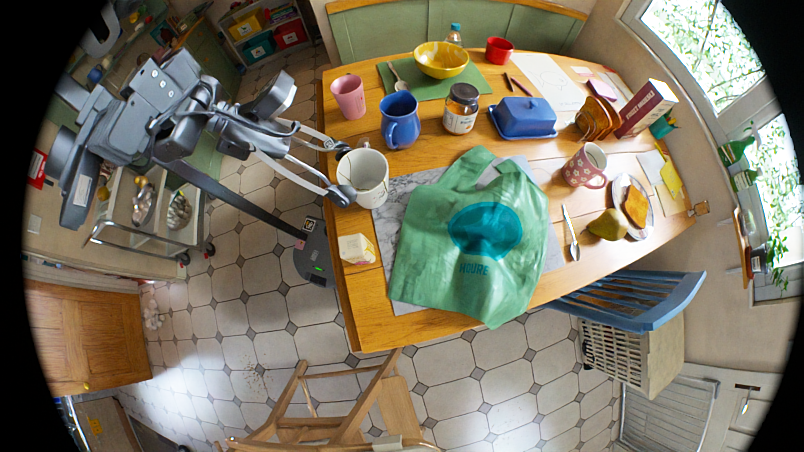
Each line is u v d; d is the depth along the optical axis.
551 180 0.474
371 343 0.410
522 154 0.487
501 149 0.489
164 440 0.819
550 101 0.528
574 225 0.452
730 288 0.298
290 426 0.522
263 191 1.288
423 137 0.495
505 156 0.485
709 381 0.309
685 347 0.519
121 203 0.628
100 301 0.645
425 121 0.505
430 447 0.343
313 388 1.057
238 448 0.318
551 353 1.082
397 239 0.446
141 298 1.132
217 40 1.059
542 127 0.462
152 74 0.072
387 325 0.417
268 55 1.535
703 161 0.371
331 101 0.525
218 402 1.001
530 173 0.474
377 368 0.894
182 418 0.931
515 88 0.535
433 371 1.081
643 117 0.375
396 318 0.420
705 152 0.347
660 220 0.455
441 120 0.505
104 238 0.491
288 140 0.269
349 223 0.456
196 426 0.929
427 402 1.045
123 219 0.647
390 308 0.423
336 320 1.136
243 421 0.983
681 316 0.548
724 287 0.331
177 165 0.317
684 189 0.482
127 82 0.057
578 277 0.429
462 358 1.093
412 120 0.400
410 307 0.421
